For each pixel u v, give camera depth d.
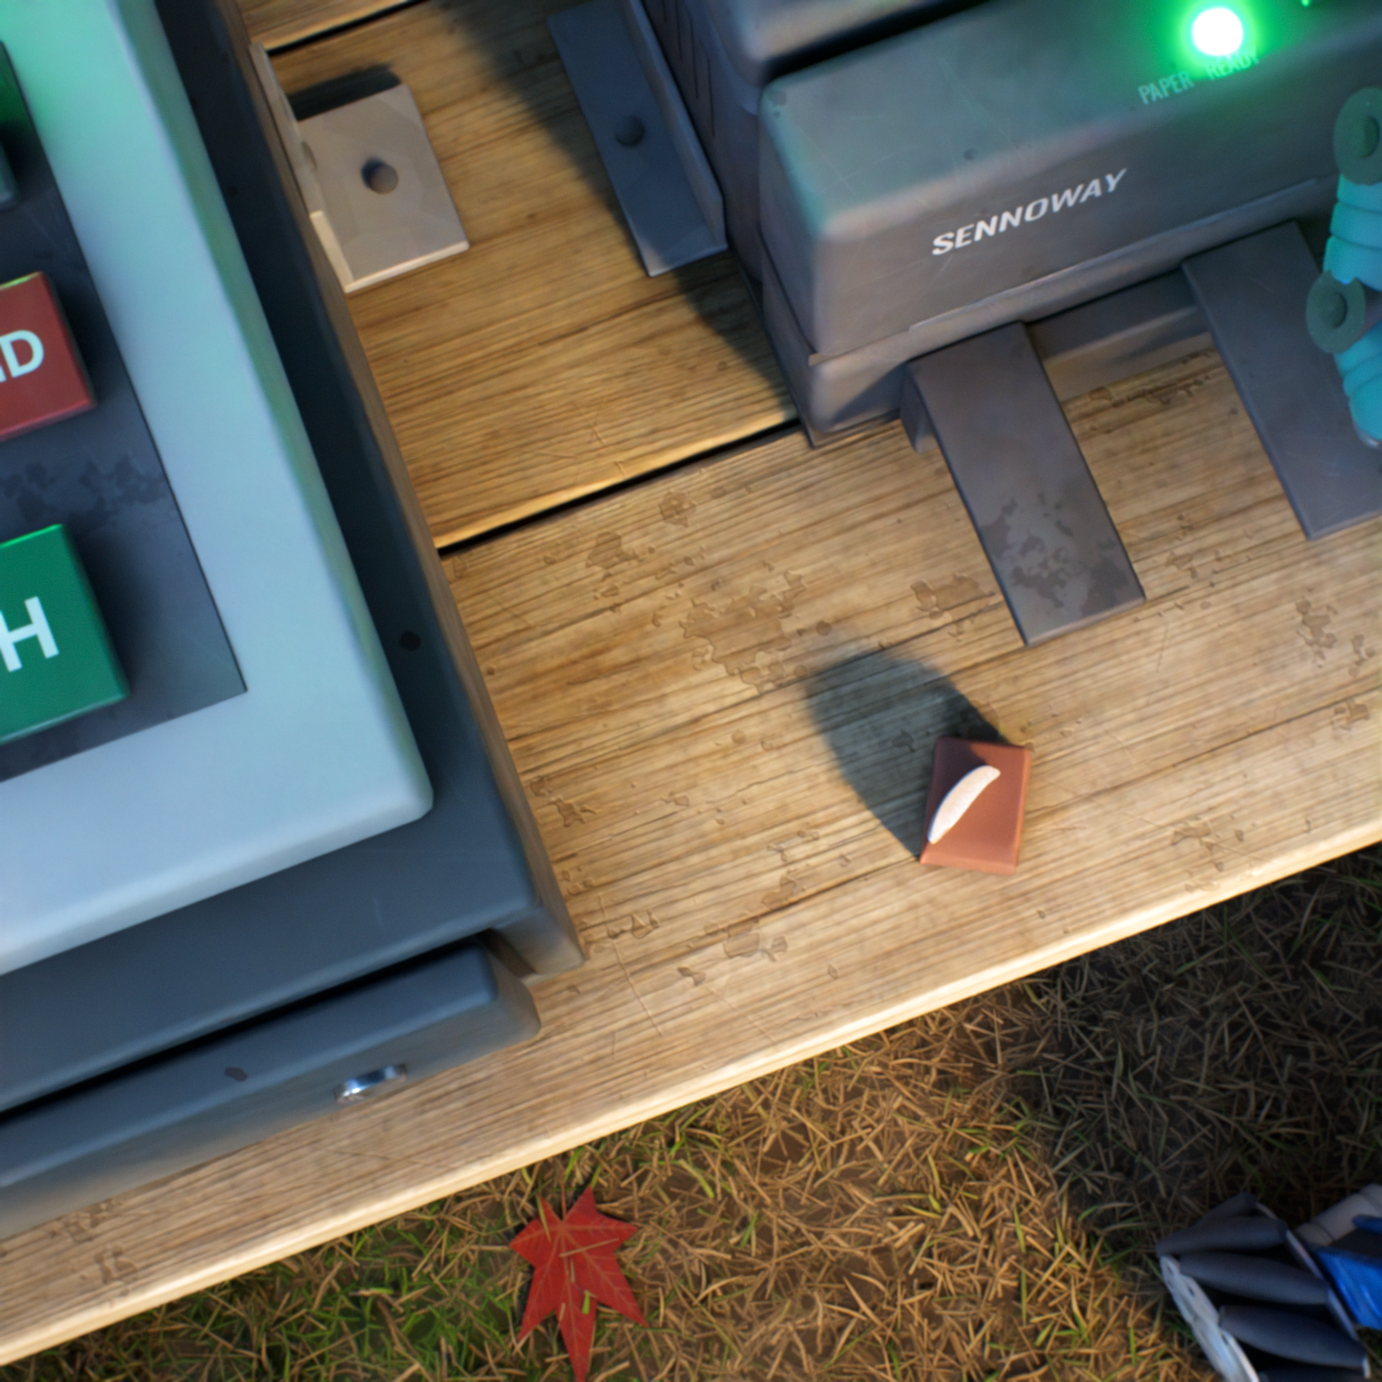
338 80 0.592
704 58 0.496
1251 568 0.548
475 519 0.560
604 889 0.537
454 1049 0.481
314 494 0.415
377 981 0.438
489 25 0.593
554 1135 0.523
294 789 0.410
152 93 0.411
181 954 0.428
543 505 0.561
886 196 0.445
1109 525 0.510
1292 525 0.550
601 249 0.576
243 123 0.470
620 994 0.530
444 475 0.564
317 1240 0.539
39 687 0.398
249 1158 0.525
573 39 0.588
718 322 0.570
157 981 0.427
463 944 0.450
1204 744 0.538
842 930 0.532
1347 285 0.374
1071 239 0.489
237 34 0.525
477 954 0.438
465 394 0.569
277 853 0.414
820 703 0.545
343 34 0.595
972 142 0.447
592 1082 0.526
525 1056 0.528
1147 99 0.448
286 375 0.456
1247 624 0.545
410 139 0.582
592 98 0.584
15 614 0.398
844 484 0.558
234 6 0.567
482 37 0.593
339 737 0.410
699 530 0.557
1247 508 0.552
